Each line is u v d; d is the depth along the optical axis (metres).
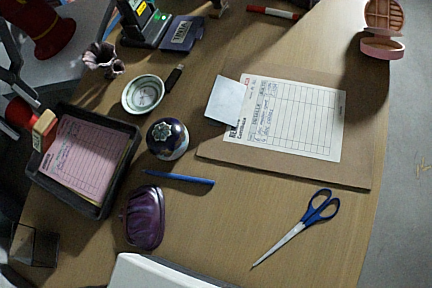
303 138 0.493
